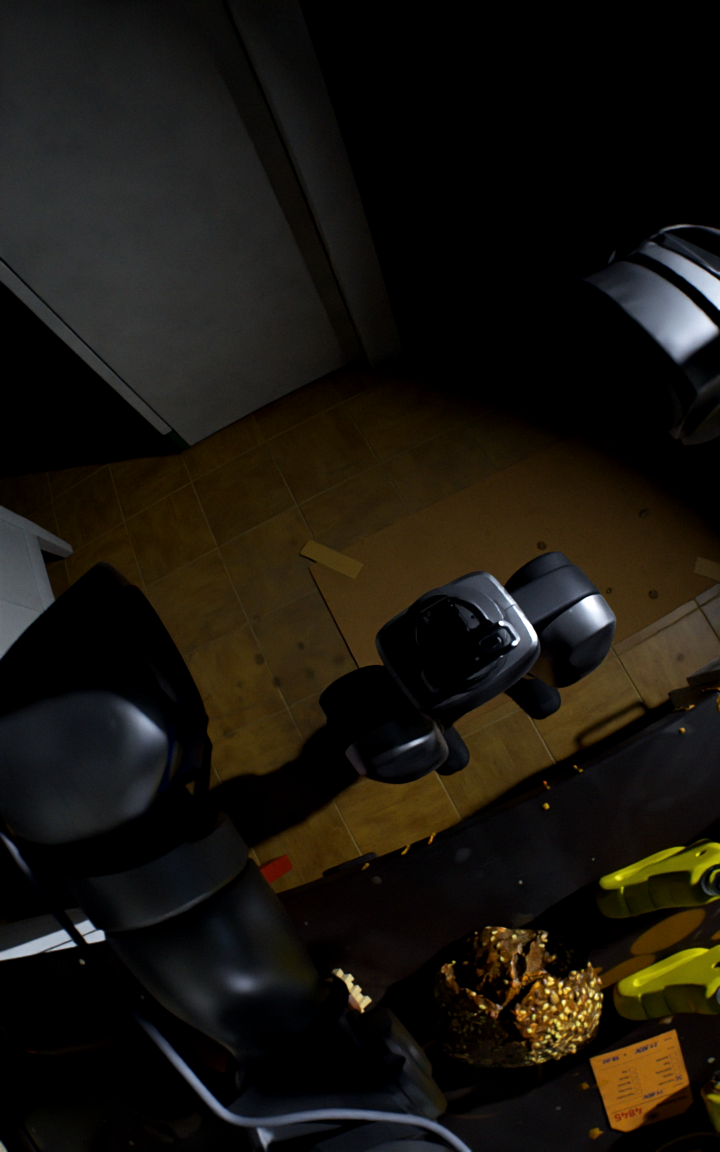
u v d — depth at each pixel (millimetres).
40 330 1954
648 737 321
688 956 259
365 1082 135
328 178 892
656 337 151
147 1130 280
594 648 560
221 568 1429
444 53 2192
